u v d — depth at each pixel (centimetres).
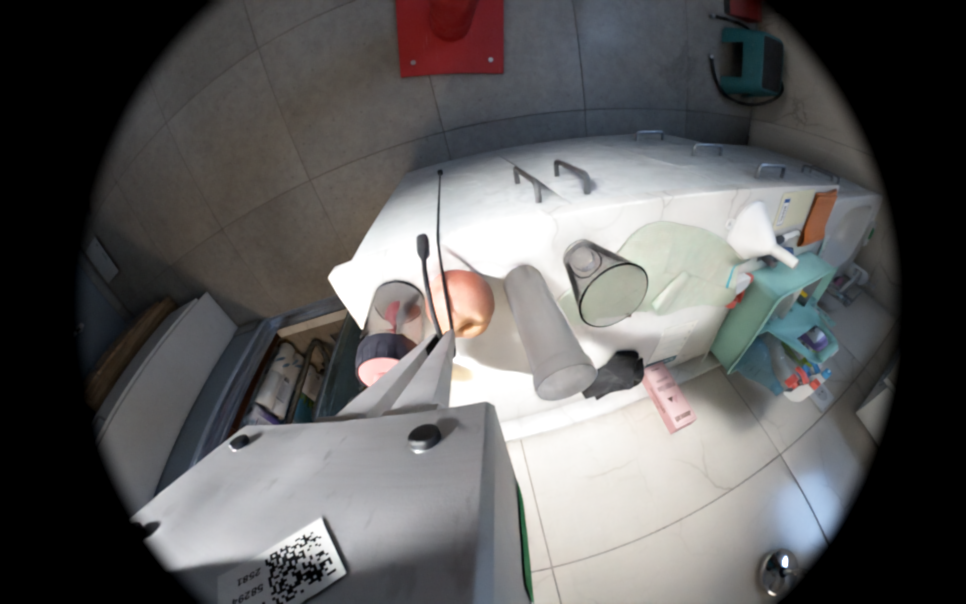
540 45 68.5
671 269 35.2
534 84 78.7
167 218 73.5
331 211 98.4
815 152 57.9
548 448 53.8
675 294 37.3
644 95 82.3
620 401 56.3
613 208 27.9
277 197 87.9
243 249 97.6
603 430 53.8
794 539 20.2
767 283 36.5
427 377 9.9
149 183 59.4
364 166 89.7
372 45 60.6
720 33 57.7
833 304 53.7
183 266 91.6
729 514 31.0
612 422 54.6
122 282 79.8
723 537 28.3
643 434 50.3
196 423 72.4
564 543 37.7
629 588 27.9
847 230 47.6
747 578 20.2
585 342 43.8
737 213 30.2
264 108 63.7
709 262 35.8
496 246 29.2
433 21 50.8
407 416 5.2
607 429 53.7
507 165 61.3
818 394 37.4
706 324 49.1
